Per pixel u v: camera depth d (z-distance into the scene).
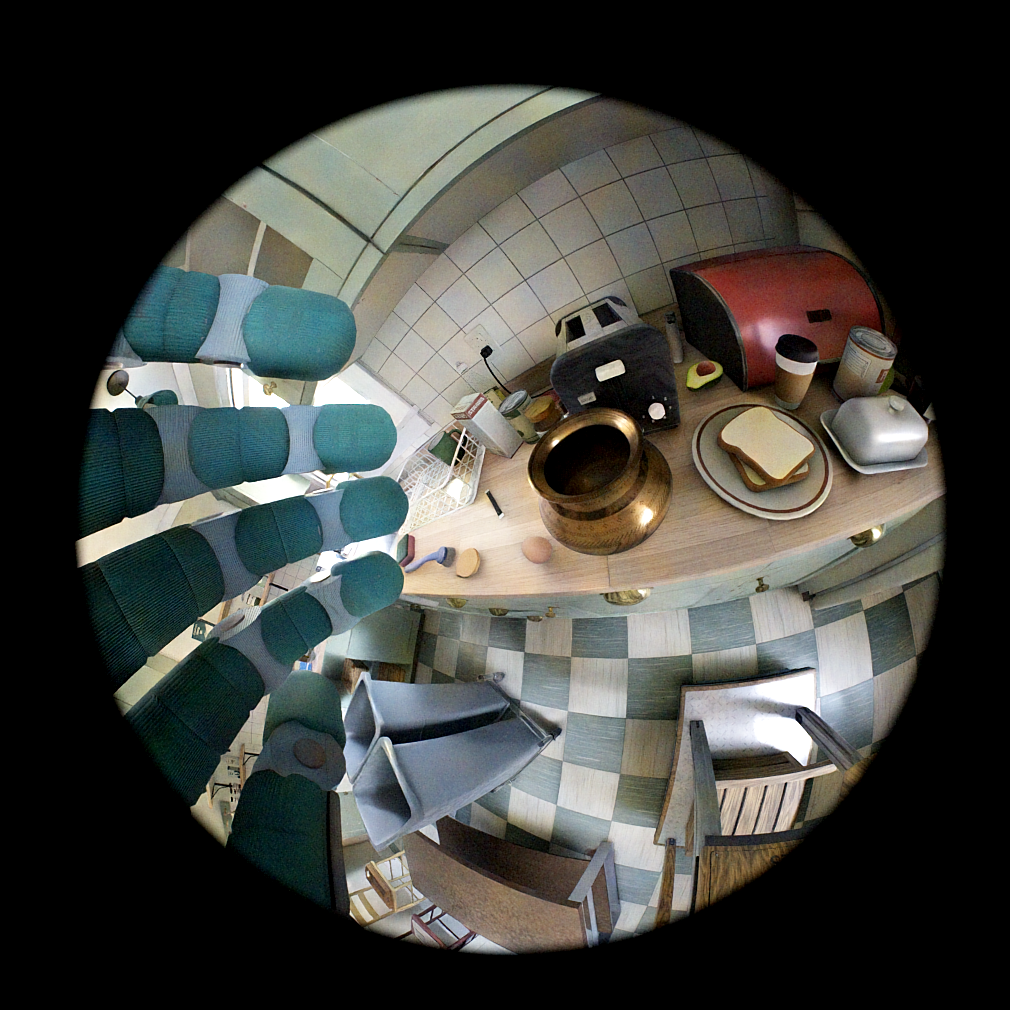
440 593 0.460
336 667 1.404
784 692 0.267
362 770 0.359
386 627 1.489
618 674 0.820
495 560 0.404
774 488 0.154
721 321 0.175
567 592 0.294
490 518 0.470
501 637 1.314
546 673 1.029
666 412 0.254
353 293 0.175
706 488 0.223
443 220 0.160
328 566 1.087
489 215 0.204
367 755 0.384
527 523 0.397
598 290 0.342
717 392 0.251
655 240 0.194
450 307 0.411
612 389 0.247
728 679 0.475
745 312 0.134
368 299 0.253
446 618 1.706
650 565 0.236
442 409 0.723
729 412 0.216
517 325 0.456
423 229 0.158
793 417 0.139
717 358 0.246
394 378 0.602
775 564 0.212
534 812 0.567
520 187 0.140
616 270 0.287
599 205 0.158
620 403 0.266
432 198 0.082
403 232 0.117
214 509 0.835
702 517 0.215
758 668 0.442
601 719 0.743
